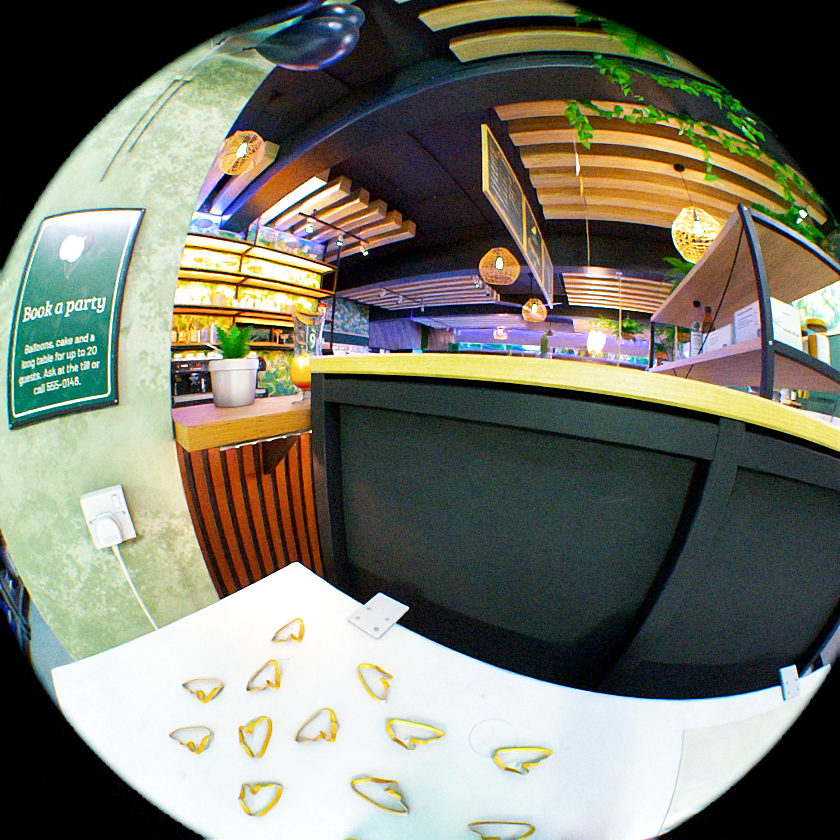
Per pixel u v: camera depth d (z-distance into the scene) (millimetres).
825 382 173
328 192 1868
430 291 5321
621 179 1192
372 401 415
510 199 1319
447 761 159
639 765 91
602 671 312
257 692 205
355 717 208
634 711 174
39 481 117
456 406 349
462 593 444
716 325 910
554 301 5483
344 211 2223
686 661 242
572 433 284
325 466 500
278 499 731
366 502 517
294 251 2709
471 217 2792
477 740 185
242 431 399
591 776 104
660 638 273
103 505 225
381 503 498
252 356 2328
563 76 378
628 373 238
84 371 189
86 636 133
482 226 2997
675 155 699
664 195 1201
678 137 489
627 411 250
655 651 277
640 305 3986
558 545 349
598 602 326
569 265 2870
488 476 386
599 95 423
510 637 411
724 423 191
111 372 235
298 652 287
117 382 249
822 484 98
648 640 252
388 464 473
